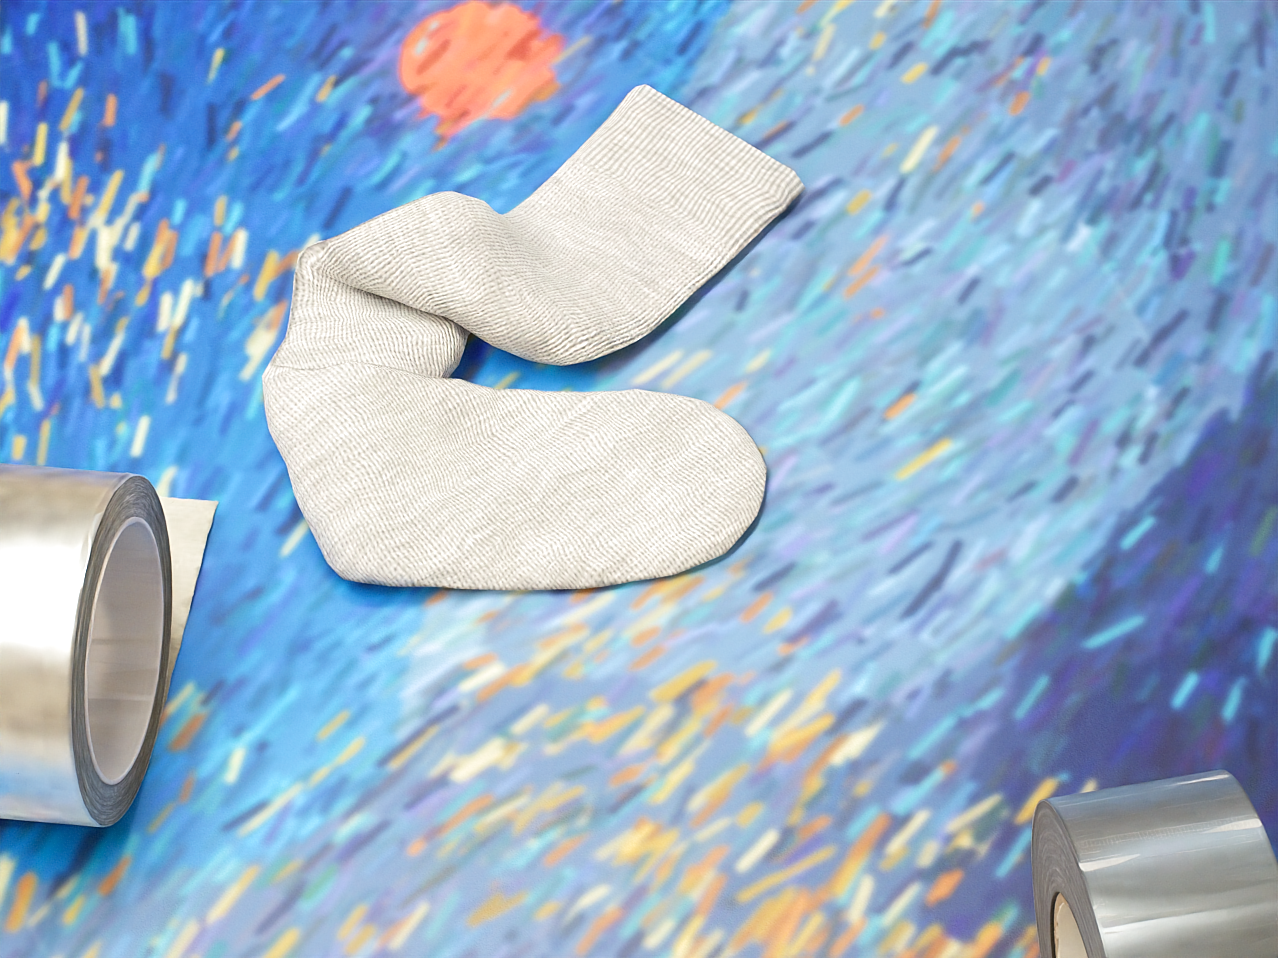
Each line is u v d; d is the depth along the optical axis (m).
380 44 1.299
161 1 1.319
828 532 1.158
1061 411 1.181
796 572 1.150
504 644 1.141
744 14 1.295
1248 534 1.147
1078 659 1.123
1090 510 1.156
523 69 1.287
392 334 1.187
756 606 1.143
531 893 1.087
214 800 1.115
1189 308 1.202
